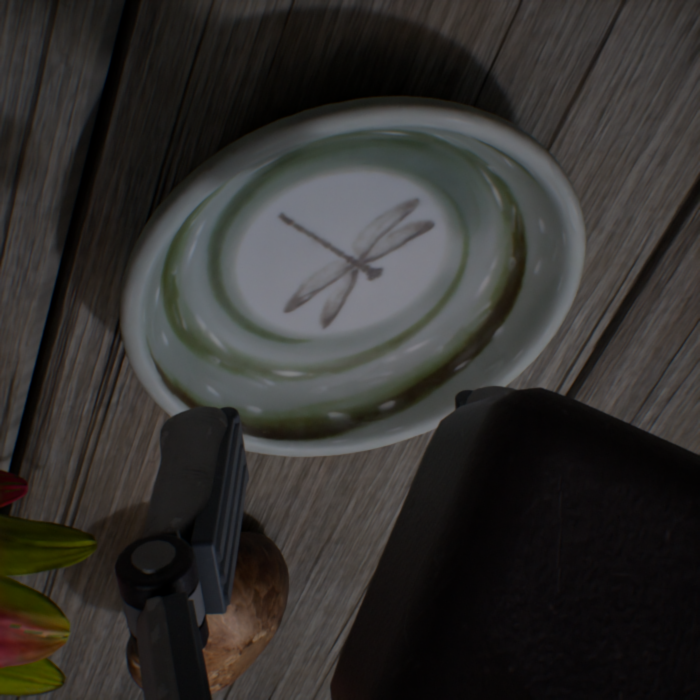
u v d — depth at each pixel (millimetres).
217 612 218
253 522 369
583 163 301
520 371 310
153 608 200
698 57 287
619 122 295
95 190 281
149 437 335
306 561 388
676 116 297
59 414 322
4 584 283
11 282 290
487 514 77
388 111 250
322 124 249
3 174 269
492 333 311
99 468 339
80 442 331
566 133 294
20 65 253
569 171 302
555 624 77
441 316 312
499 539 77
